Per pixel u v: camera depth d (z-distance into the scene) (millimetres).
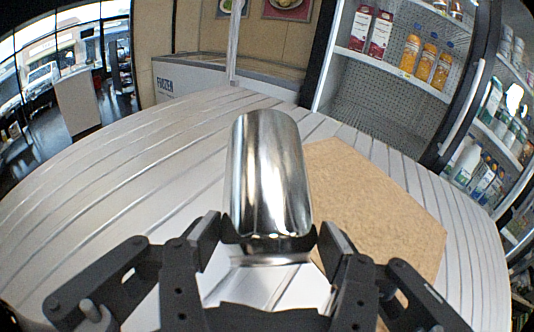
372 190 311
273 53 1334
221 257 187
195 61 964
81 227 155
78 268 112
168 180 266
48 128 1530
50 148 1217
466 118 335
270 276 177
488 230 231
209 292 153
